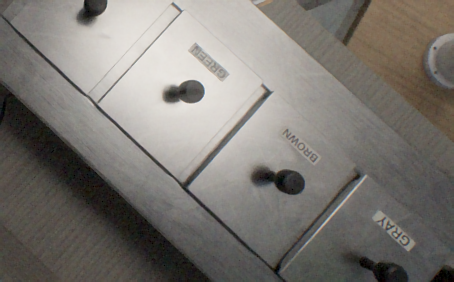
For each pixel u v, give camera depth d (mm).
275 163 276
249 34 289
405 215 273
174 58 280
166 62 280
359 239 273
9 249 396
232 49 288
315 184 275
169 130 277
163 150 277
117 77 288
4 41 290
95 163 285
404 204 282
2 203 447
